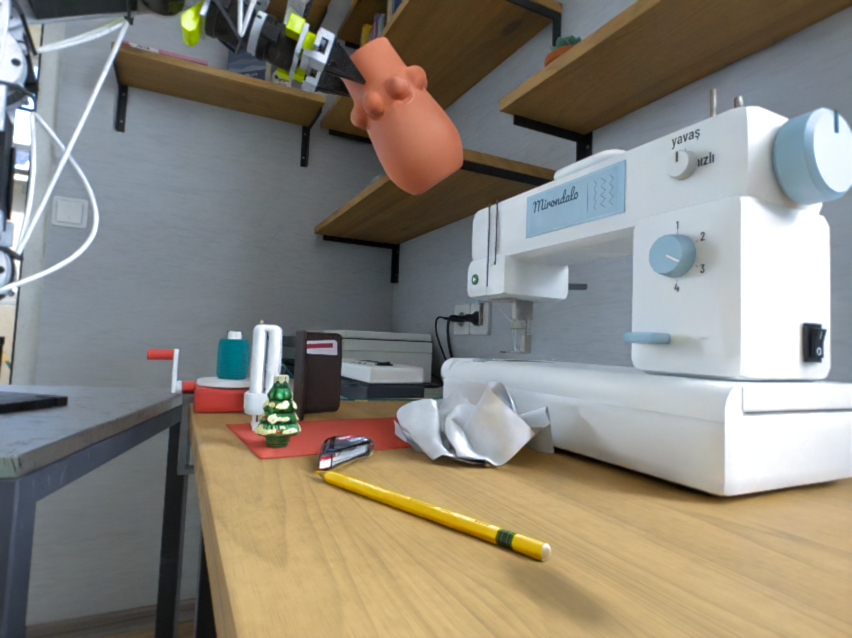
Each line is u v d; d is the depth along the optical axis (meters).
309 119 1.622
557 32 1.053
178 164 1.504
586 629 0.168
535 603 0.184
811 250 0.365
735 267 0.335
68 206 1.367
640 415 0.364
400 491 0.315
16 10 0.596
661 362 0.380
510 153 1.198
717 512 0.299
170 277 1.483
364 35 1.544
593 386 0.408
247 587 0.187
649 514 0.290
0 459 0.339
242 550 0.218
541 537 0.248
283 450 0.409
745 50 0.683
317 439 0.459
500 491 0.324
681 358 0.364
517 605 0.182
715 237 0.347
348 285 1.724
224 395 0.600
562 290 0.620
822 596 0.198
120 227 1.432
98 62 1.423
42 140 1.383
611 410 0.388
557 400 0.443
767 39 0.657
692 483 0.327
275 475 0.339
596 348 0.914
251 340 1.578
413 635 0.160
